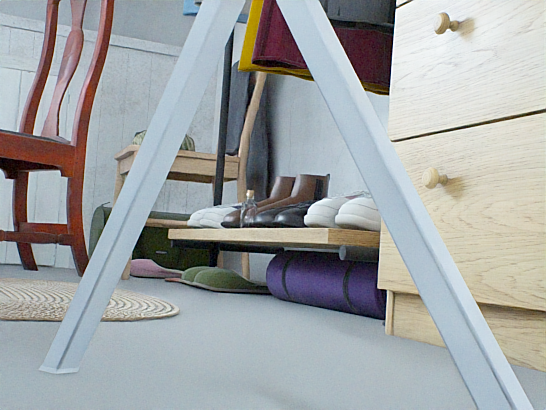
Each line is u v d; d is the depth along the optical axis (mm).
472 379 465
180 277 2875
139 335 1038
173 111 627
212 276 2187
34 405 571
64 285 1959
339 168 2414
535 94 989
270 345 1022
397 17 1311
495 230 1034
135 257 3126
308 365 861
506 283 1006
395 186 511
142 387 664
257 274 2955
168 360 828
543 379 905
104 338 983
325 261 1783
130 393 634
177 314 1371
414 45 1254
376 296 1561
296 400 651
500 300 1014
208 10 609
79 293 687
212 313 1467
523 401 459
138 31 3438
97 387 652
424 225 503
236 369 796
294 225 1774
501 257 1019
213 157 2716
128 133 3450
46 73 2882
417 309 1224
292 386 718
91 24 3368
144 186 648
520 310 1015
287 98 2837
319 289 1765
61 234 2540
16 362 759
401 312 1264
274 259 2020
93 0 3283
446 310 480
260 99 2882
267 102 3014
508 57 1043
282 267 1951
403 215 505
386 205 515
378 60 1771
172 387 672
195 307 1588
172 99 628
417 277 495
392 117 1295
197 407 595
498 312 1052
